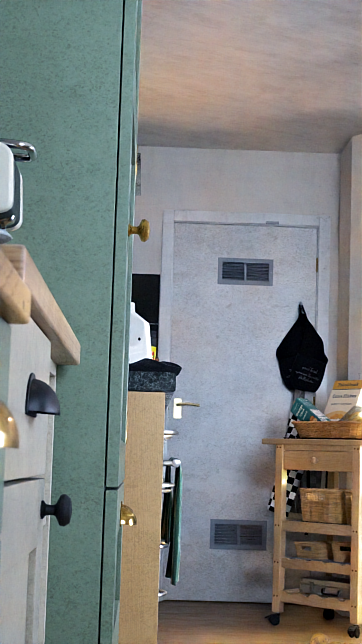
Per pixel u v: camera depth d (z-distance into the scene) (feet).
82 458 5.917
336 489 19.394
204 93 18.773
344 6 15.004
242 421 21.607
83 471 5.911
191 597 21.255
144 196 21.988
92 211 6.048
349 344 20.556
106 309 5.998
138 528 8.027
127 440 8.086
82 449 5.922
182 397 21.622
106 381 5.960
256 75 17.810
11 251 3.104
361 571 17.646
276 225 21.997
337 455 18.101
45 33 6.138
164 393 8.126
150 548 8.015
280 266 21.923
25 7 6.149
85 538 5.877
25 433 3.694
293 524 18.594
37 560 4.294
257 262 21.905
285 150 22.058
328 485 19.713
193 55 17.017
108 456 5.929
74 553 5.868
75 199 6.052
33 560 4.241
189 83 18.296
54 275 6.009
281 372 21.582
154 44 16.616
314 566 18.221
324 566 18.085
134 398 8.117
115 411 5.953
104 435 5.932
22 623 4.104
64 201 6.049
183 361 21.691
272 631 17.962
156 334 21.699
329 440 18.166
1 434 2.159
